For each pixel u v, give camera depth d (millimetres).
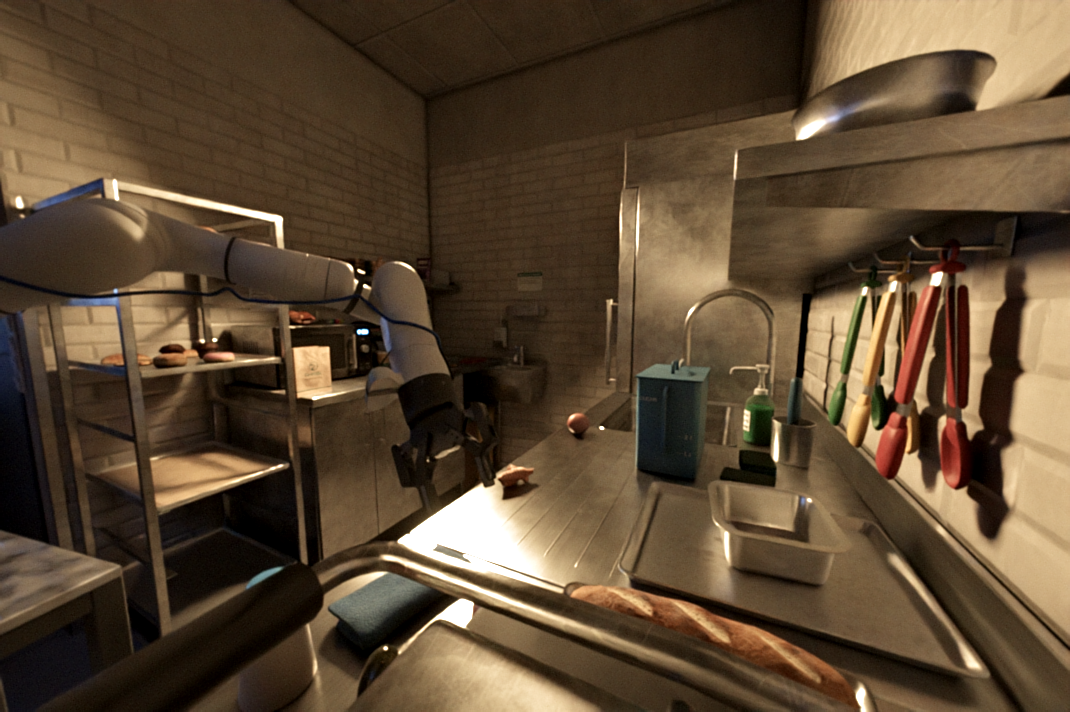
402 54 2431
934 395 542
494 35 2255
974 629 403
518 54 2424
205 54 1717
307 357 1613
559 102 2482
